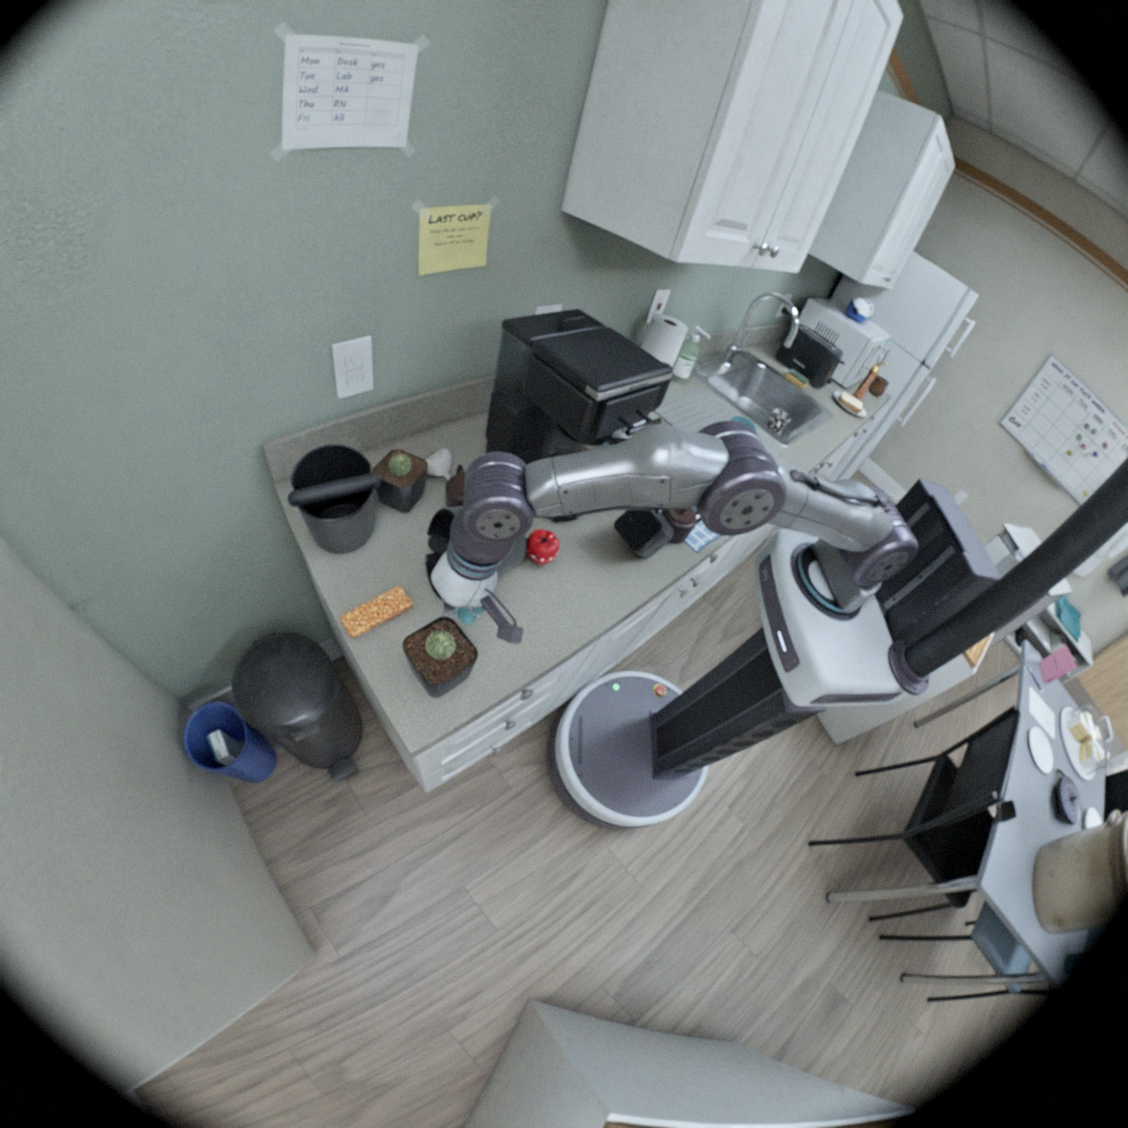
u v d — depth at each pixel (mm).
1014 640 2138
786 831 1325
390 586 763
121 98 273
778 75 461
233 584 987
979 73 861
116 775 575
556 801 1340
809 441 1387
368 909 1004
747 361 1718
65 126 247
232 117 384
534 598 801
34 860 267
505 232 802
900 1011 771
